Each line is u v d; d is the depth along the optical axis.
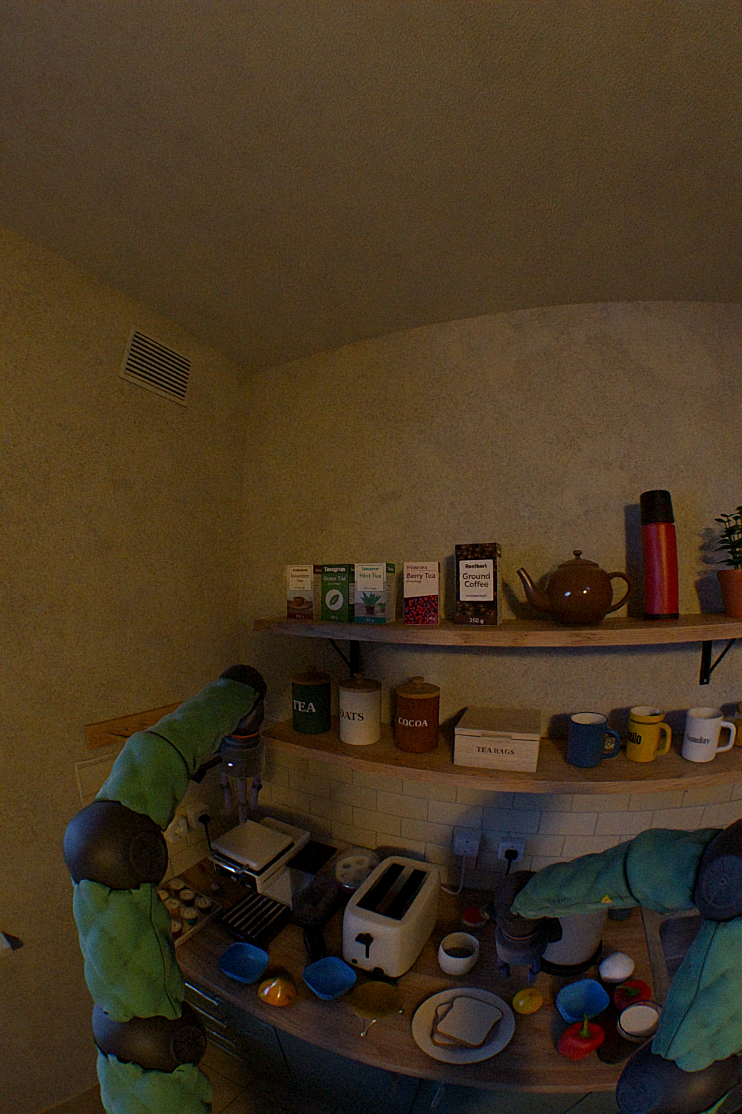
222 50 0.215
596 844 0.670
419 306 0.919
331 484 1.089
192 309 0.882
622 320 0.765
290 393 1.189
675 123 0.229
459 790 0.843
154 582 0.900
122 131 0.318
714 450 0.658
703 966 0.080
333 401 1.114
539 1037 0.259
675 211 0.424
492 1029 0.307
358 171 0.498
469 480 0.923
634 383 0.753
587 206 0.500
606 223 0.528
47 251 0.530
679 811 0.592
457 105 0.338
